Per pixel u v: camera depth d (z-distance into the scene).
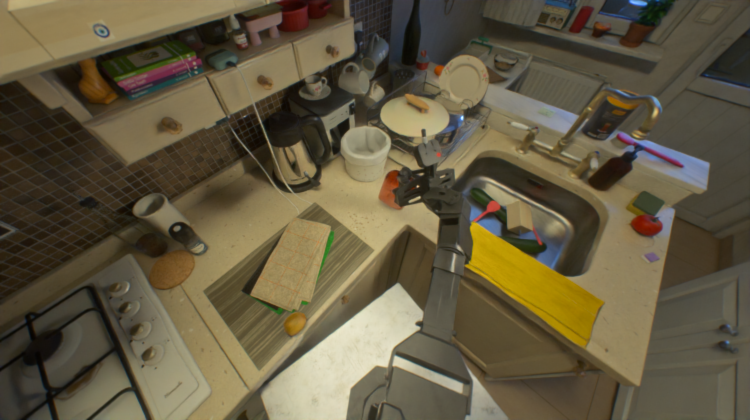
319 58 0.726
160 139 0.537
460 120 0.919
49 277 0.676
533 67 1.812
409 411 0.287
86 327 0.649
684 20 1.345
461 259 0.401
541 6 1.534
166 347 0.612
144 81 0.489
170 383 0.569
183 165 0.800
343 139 0.881
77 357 0.609
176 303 0.687
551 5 1.562
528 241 0.925
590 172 0.965
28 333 0.642
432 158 0.498
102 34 0.309
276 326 0.647
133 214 0.767
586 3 1.567
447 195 0.474
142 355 0.577
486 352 1.092
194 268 0.747
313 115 0.794
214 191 0.913
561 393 1.273
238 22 0.581
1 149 0.512
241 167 0.944
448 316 0.353
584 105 1.750
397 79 1.158
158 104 0.501
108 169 0.662
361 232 0.815
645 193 0.861
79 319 0.661
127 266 0.737
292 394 0.649
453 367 0.313
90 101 0.476
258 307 0.676
